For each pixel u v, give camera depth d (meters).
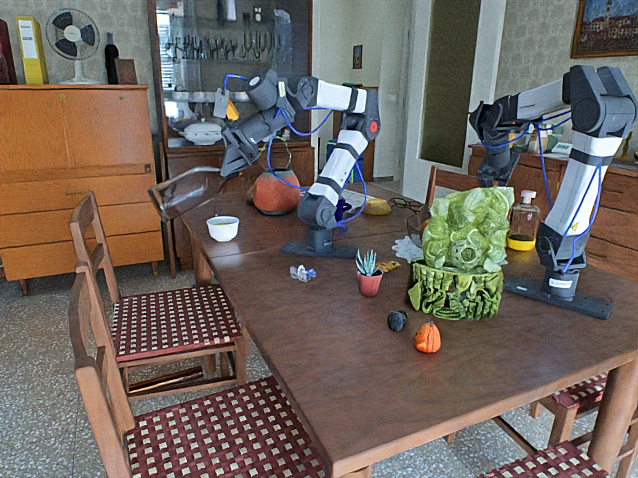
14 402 1.677
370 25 5.481
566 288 0.856
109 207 2.540
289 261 1.078
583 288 0.945
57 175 2.396
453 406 0.585
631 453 1.268
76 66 2.403
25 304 2.449
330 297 0.893
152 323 1.383
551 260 0.850
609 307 0.838
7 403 1.670
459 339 0.746
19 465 1.392
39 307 2.419
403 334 0.760
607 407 0.968
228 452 0.895
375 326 0.785
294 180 1.447
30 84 2.309
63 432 1.536
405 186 3.872
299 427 0.963
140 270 2.938
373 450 0.514
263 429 0.958
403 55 5.460
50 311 2.378
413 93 3.606
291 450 0.900
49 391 1.745
